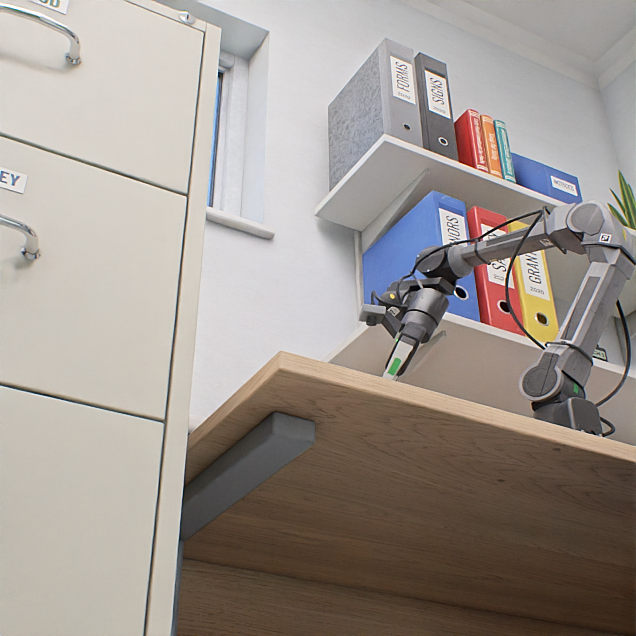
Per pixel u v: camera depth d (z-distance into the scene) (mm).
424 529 1333
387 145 1990
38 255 1011
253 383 1028
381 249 2076
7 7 1130
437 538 1360
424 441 1115
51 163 1090
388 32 2764
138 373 995
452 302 1811
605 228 1448
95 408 950
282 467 1104
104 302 1023
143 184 1139
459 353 1865
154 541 908
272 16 2538
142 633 852
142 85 1230
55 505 877
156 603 873
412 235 1981
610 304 1431
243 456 1084
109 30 1256
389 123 2039
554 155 2830
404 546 1385
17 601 816
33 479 881
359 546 1384
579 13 2991
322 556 1417
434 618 1569
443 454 1143
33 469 886
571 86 3106
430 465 1167
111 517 897
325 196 2253
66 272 1020
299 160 2278
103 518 892
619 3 2961
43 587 833
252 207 2196
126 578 872
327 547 1387
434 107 2139
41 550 849
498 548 1393
